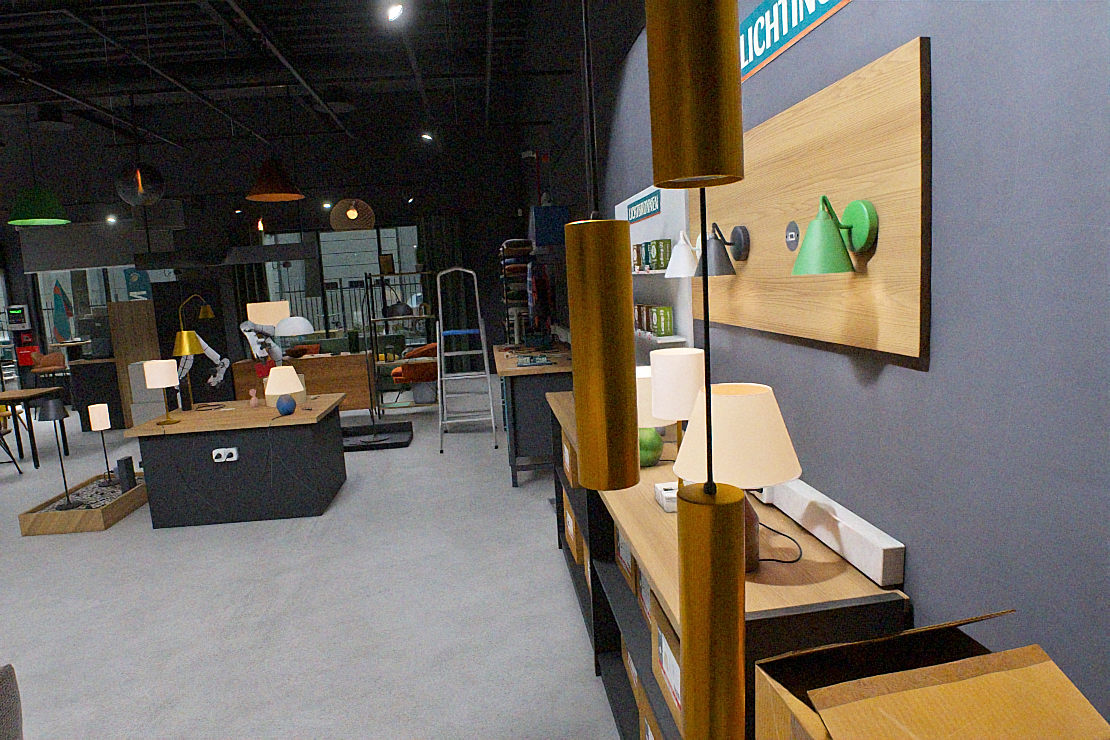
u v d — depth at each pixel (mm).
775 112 1617
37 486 5603
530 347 6285
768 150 1627
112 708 2420
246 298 10353
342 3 6773
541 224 5316
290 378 4430
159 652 2821
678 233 2441
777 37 1561
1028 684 703
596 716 2278
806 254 1221
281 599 3294
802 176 1467
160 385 4311
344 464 5337
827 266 1193
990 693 695
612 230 567
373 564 3673
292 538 4124
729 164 404
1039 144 846
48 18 6424
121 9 6497
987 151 941
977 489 1017
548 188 6807
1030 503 910
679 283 2478
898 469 1226
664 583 1323
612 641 2500
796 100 1505
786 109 1558
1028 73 851
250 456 4409
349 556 3800
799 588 1263
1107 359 772
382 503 4719
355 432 6704
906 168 1101
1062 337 838
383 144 10338
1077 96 780
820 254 1202
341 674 2613
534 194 8470
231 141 10074
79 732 2277
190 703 2446
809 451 1580
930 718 673
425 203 10536
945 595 1108
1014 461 936
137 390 7442
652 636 1685
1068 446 839
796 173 1494
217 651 2818
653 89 415
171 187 10067
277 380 4392
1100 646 800
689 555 566
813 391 1540
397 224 10615
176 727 2303
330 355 7712
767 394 1271
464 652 2735
